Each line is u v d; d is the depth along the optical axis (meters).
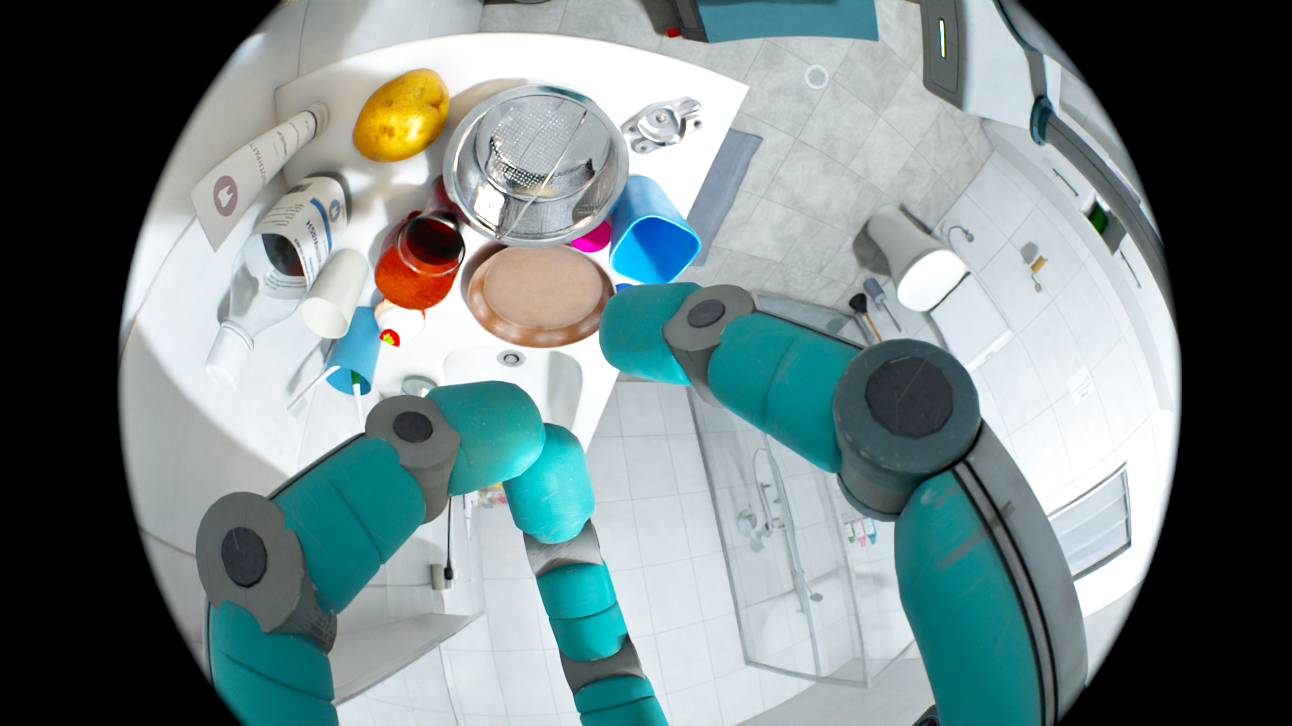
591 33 0.568
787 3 0.342
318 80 0.082
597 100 0.207
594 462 1.925
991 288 1.039
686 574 1.720
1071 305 0.564
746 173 1.082
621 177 0.214
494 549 1.486
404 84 0.112
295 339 0.233
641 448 2.066
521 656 1.221
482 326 0.382
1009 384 0.974
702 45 0.635
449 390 0.063
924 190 1.105
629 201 0.245
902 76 0.611
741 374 0.055
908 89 0.656
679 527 1.865
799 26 0.397
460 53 0.136
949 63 0.110
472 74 0.157
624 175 0.213
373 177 0.199
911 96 0.680
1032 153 0.429
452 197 0.194
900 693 0.858
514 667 1.173
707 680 1.381
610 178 0.237
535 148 0.234
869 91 0.716
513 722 0.977
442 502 0.058
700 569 1.757
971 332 1.089
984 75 0.086
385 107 0.115
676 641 1.485
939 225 1.287
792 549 1.316
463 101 0.175
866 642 0.831
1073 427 0.575
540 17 0.484
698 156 0.268
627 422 2.132
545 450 0.079
